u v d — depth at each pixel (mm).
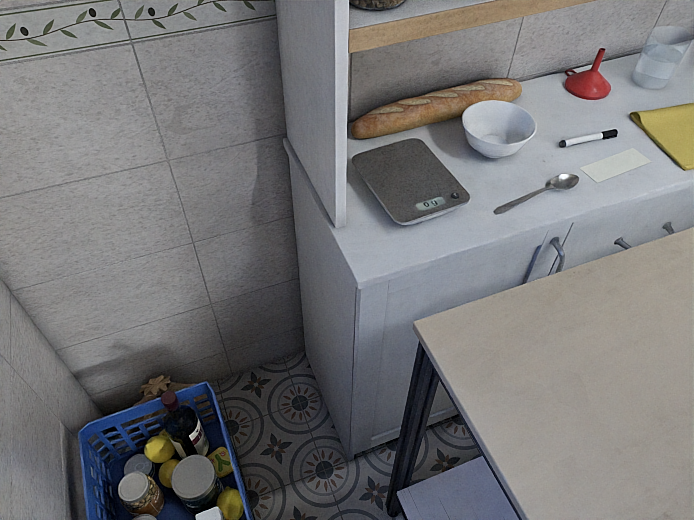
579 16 1263
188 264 1370
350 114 1220
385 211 1040
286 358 1861
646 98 1276
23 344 1211
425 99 1188
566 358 823
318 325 1474
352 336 1128
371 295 997
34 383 1208
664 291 904
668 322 866
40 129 990
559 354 828
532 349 833
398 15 759
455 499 1352
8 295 1210
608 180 1097
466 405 774
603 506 690
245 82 1069
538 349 833
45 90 945
